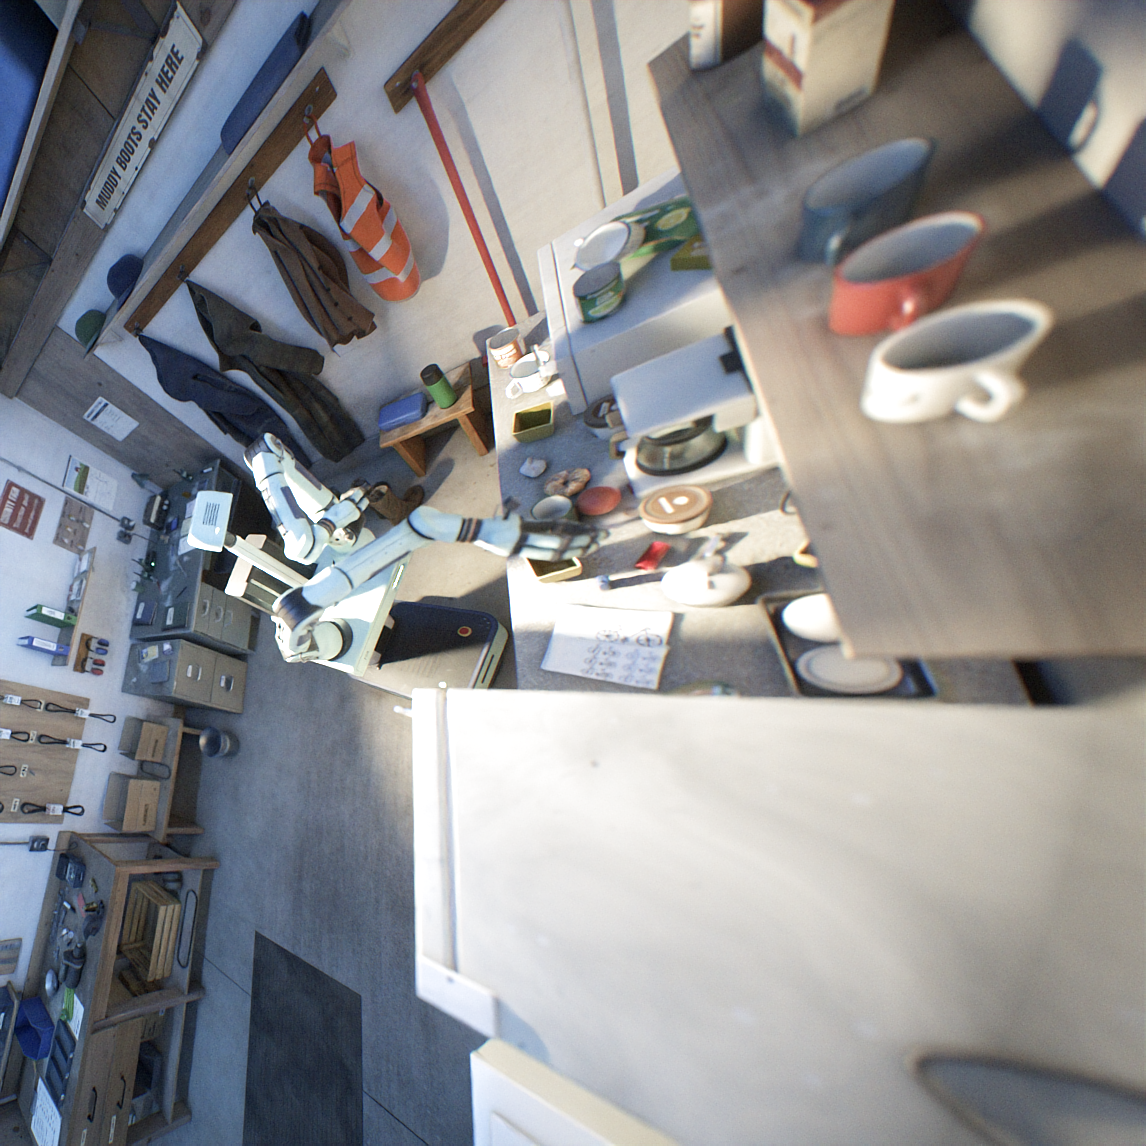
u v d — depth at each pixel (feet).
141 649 9.651
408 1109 5.204
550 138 4.117
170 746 9.117
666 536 3.106
